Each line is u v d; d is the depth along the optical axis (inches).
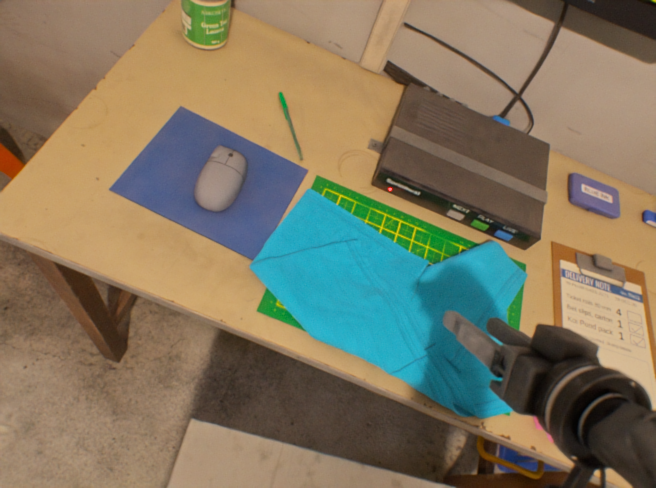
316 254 25.24
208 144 27.34
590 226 31.93
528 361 13.30
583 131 32.94
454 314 18.15
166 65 29.46
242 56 31.41
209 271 23.88
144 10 36.61
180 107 28.08
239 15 33.17
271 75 31.26
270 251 24.90
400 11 29.20
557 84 30.70
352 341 22.86
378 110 32.19
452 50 31.10
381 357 22.92
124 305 43.17
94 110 26.67
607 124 31.90
